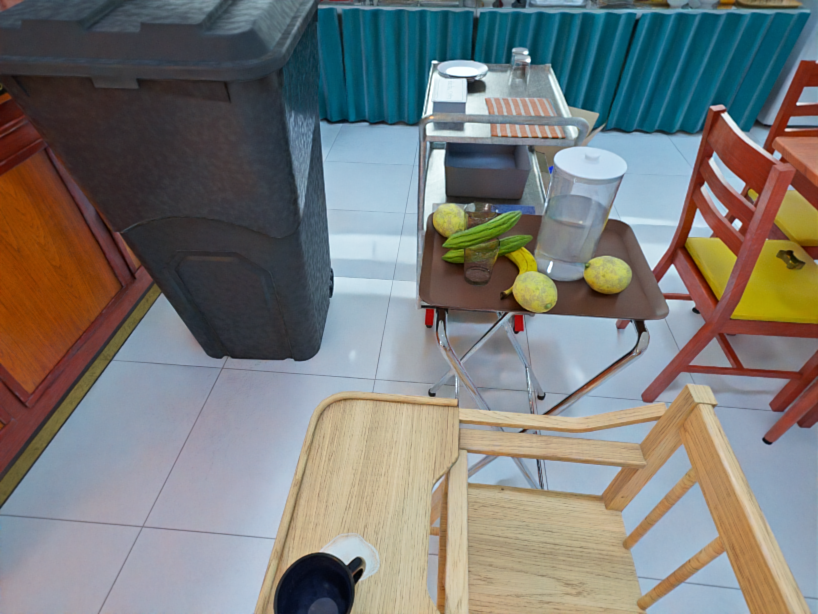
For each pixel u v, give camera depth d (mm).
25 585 1266
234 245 1345
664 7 3004
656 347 1889
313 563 543
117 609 1223
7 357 1381
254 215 1236
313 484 697
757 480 1480
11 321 1385
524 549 815
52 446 1566
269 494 1441
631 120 3335
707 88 3170
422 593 593
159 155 1107
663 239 2445
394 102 3418
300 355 1793
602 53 3098
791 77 3215
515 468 1503
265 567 1292
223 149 1086
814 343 1906
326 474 709
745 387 1744
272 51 981
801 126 3498
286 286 1480
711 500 589
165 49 942
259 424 1623
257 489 1453
